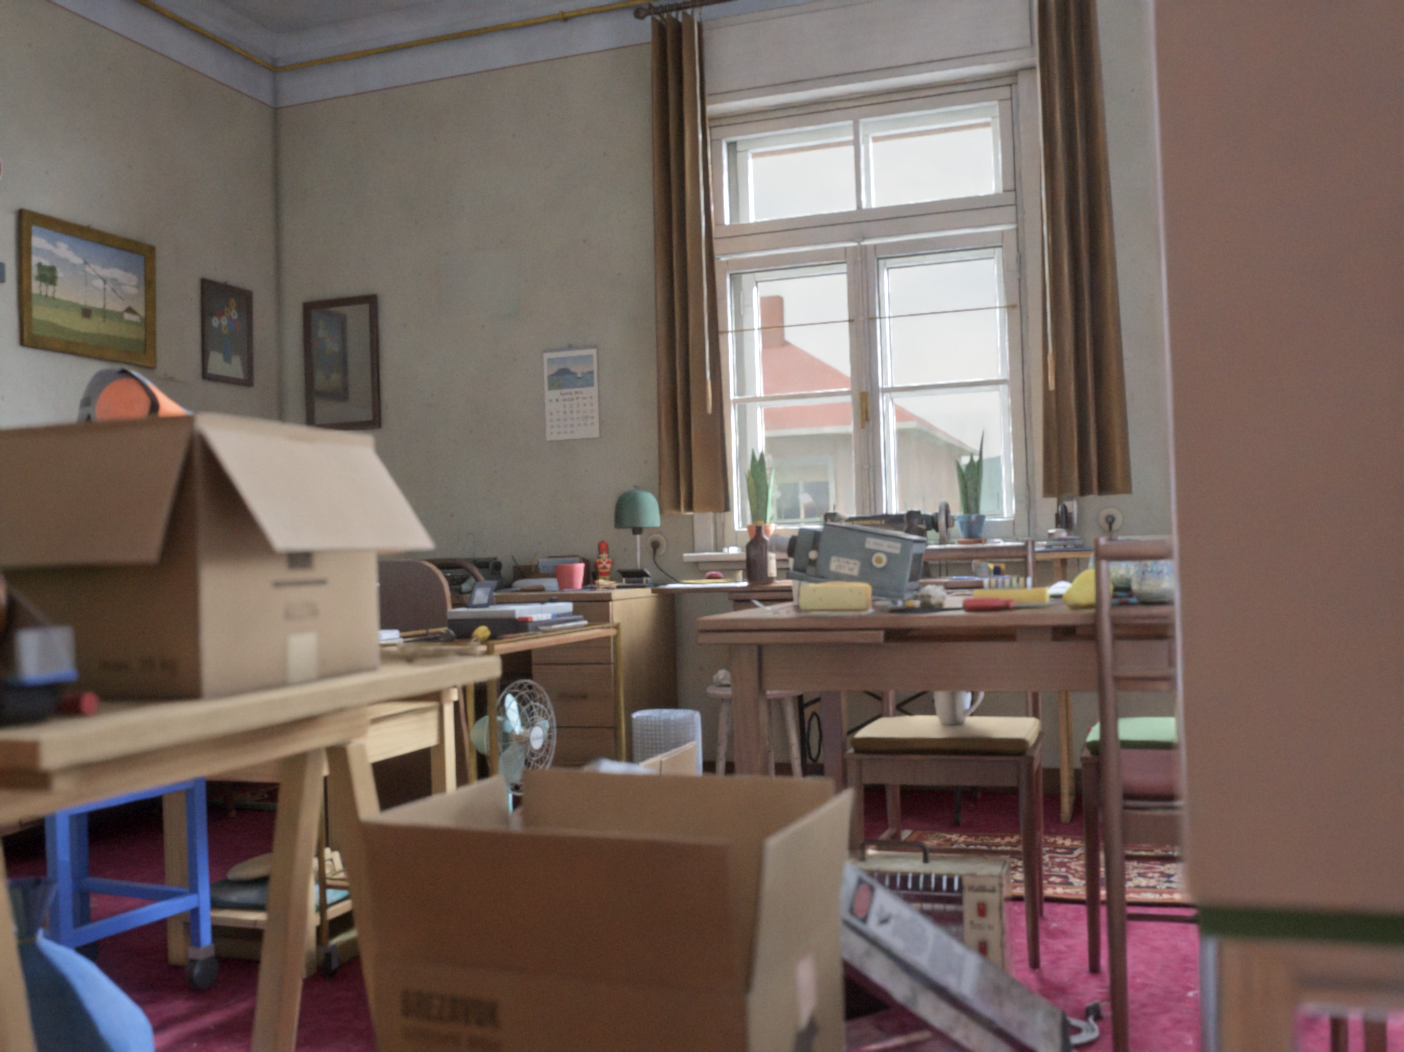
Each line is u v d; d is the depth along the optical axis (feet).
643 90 16.676
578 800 4.654
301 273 18.375
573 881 3.627
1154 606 6.870
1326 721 1.987
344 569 4.540
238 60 17.806
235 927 9.917
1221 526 2.040
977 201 15.402
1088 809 8.694
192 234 16.846
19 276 14.186
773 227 16.225
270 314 18.307
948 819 13.769
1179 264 2.061
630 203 16.729
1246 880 2.025
